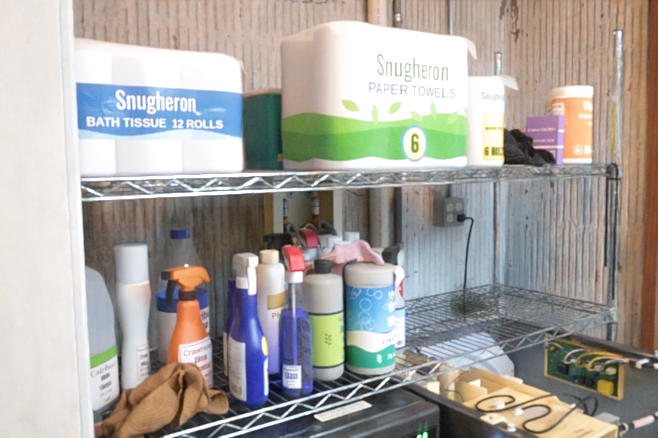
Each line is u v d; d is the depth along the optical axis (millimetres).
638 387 1595
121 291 1104
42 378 493
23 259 479
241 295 1075
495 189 2051
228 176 993
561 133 1599
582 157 1601
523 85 2313
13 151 470
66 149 498
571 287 2193
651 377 1566
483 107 1373
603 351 1654
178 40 1606
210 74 1030
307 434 1063
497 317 1773
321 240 1796
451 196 2210
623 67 1979
